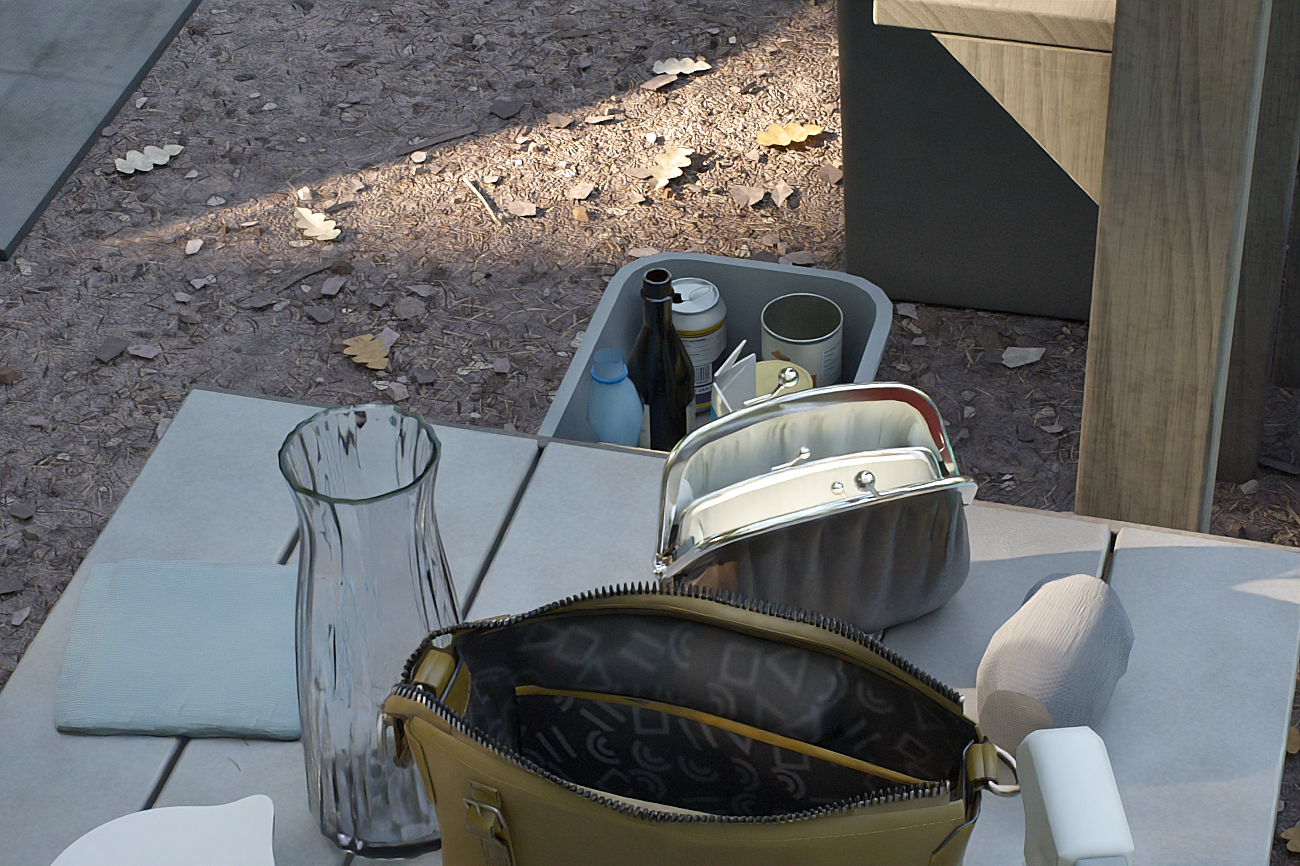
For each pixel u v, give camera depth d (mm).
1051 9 1530
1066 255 2824
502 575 1502
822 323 2735
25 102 3216
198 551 1521
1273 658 1442
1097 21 1524
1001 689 1357
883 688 1209
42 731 1421
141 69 3252
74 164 3116
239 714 1416
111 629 1466
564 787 1143
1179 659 1443
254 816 1335
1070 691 1356
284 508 1546
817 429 1436
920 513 1395
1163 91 1458
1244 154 1469
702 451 1412
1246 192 1515
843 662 1214
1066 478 2684
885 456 1433
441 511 1542
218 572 1496
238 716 1415
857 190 2833
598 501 1545
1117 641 1392
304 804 1379
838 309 2704
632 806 1137
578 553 1514
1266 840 1349
